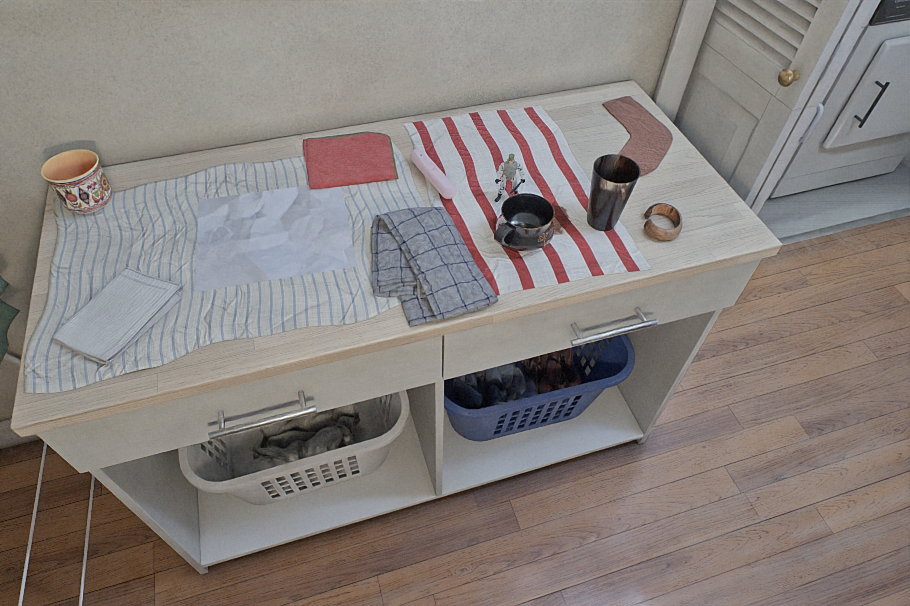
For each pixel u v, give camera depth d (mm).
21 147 1108
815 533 1596
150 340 921
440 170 1146
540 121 1293
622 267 1030
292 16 1076
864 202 2428
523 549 1559
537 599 1485
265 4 1047
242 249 1043
